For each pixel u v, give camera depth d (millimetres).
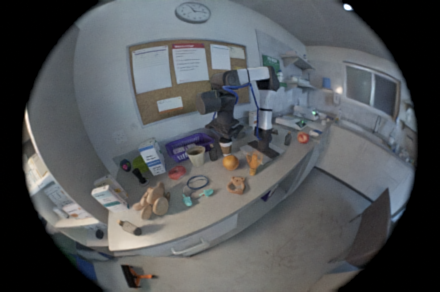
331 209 752
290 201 1076
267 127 486
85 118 320
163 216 296
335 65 771
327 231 536
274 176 427
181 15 279
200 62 556
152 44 353
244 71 299
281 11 324
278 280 261
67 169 151
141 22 214
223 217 296
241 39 584
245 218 845
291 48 863
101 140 436
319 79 1182
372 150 480
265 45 695
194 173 496
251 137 771
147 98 509
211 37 492
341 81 840
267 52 746
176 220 286
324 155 1216
